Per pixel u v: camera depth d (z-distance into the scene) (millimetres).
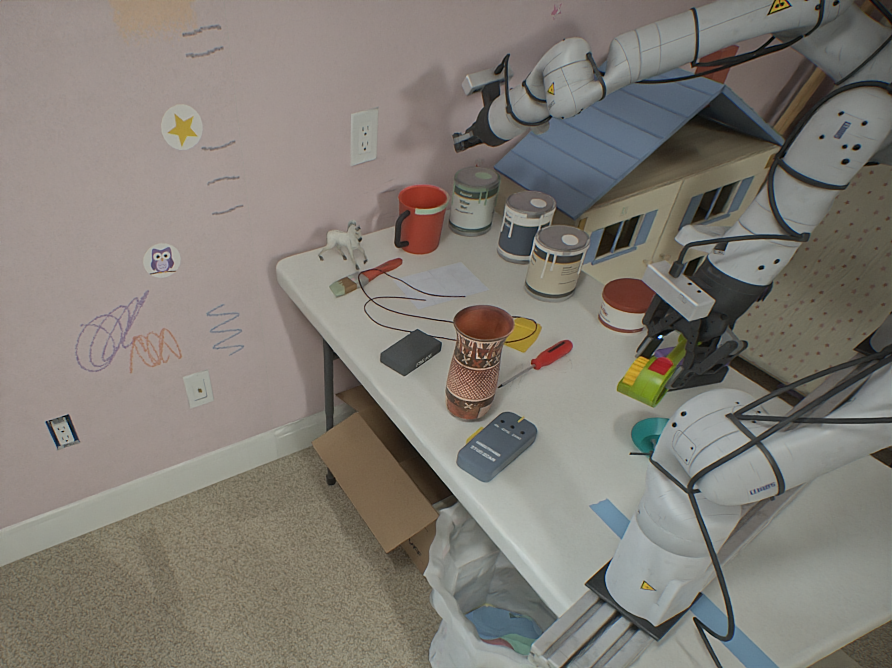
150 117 1368
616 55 1085
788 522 1085
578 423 1237
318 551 1925
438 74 1605
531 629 1654
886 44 1055
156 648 1736
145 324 1650
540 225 1539
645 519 832
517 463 1171
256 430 2065
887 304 2000
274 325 1836
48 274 1469
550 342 1401
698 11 1057
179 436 1933
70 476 1843
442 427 1234
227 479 2118
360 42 1473
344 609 1798
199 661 1709
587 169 1651
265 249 1673
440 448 1197
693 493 753
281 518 2008
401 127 1643
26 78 1242
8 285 1447
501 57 1658
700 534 787
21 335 1528
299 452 2194
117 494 1950
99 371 1675
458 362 1151
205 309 1701
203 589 1848
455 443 1205
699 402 741
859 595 1000
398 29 1496
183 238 1555
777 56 2107
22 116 1273
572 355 1371
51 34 1220
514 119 1213
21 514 1851
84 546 1955
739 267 851
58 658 1727
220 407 1935
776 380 2404
